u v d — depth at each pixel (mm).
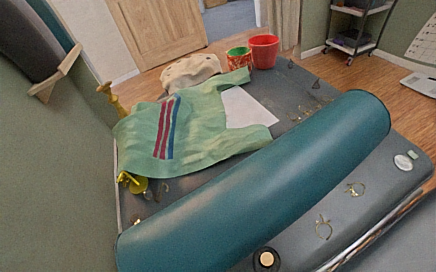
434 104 1074
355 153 305
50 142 680
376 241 256
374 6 1255
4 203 406
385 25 1339
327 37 1645
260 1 2268
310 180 280
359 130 310
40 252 438
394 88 1256
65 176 698
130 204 390
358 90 372
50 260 454
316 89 510
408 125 1014
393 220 294
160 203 378
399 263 221
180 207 287
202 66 752
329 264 287
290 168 285
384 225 326
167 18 1977
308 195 280
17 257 385
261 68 629
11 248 382
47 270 433
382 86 1298
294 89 528
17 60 561
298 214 285
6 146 468
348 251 292
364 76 1420
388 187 293
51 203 558
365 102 337
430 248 224
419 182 291
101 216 828
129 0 1680
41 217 492
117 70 2176
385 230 265
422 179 293
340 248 263
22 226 423
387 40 1436
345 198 304
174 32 2122
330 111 348
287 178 279
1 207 397
